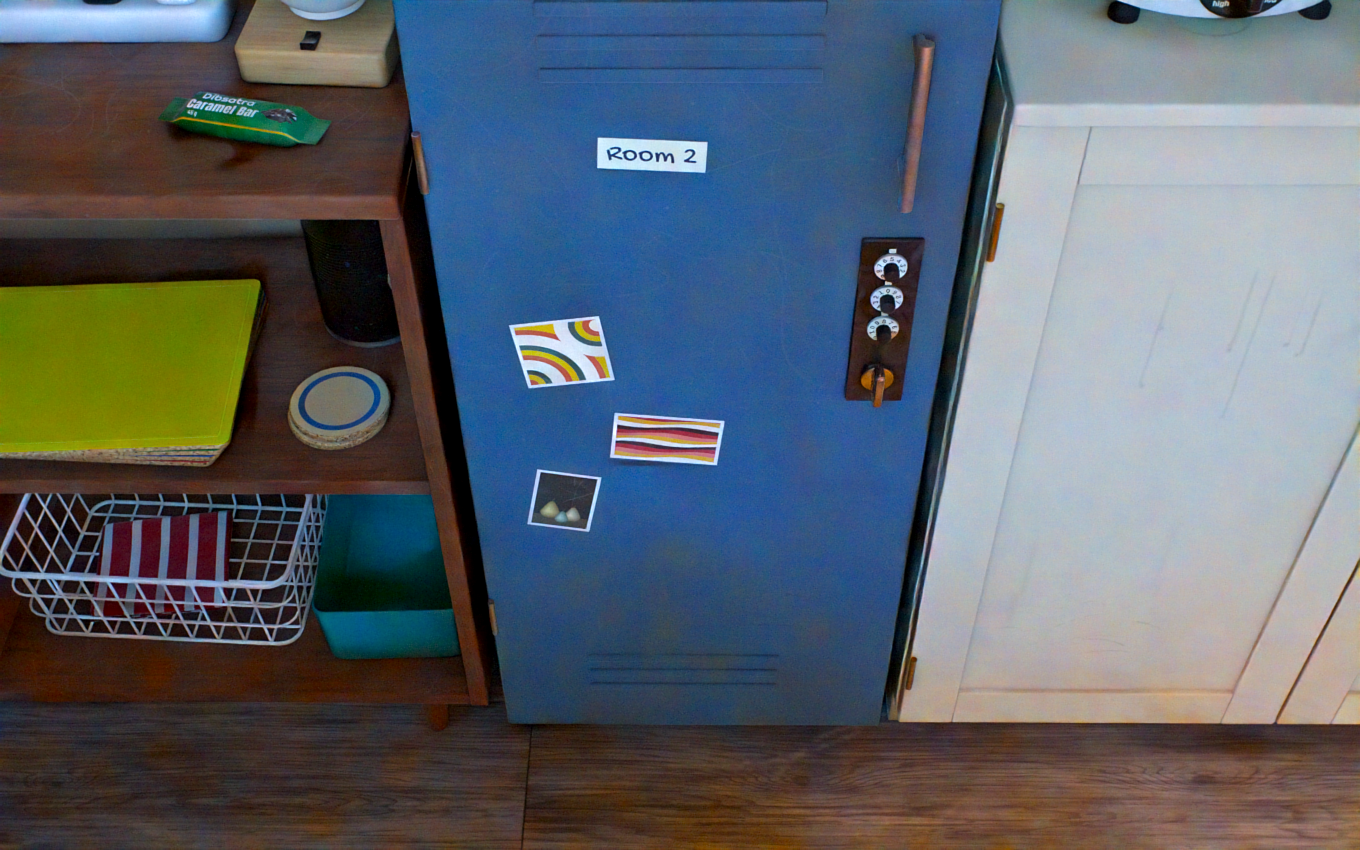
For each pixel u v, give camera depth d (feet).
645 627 4.868
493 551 4.588
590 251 3.717
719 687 5.102
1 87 3.873
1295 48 3.482
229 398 4.516
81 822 5.344
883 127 3.439
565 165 3.527
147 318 4.747
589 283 3.793
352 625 5.099
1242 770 5.443
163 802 5.393
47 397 4.524
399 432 4.527
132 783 5.444
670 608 4.791
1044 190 3.565
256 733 5.577
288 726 5.596
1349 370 4.016
